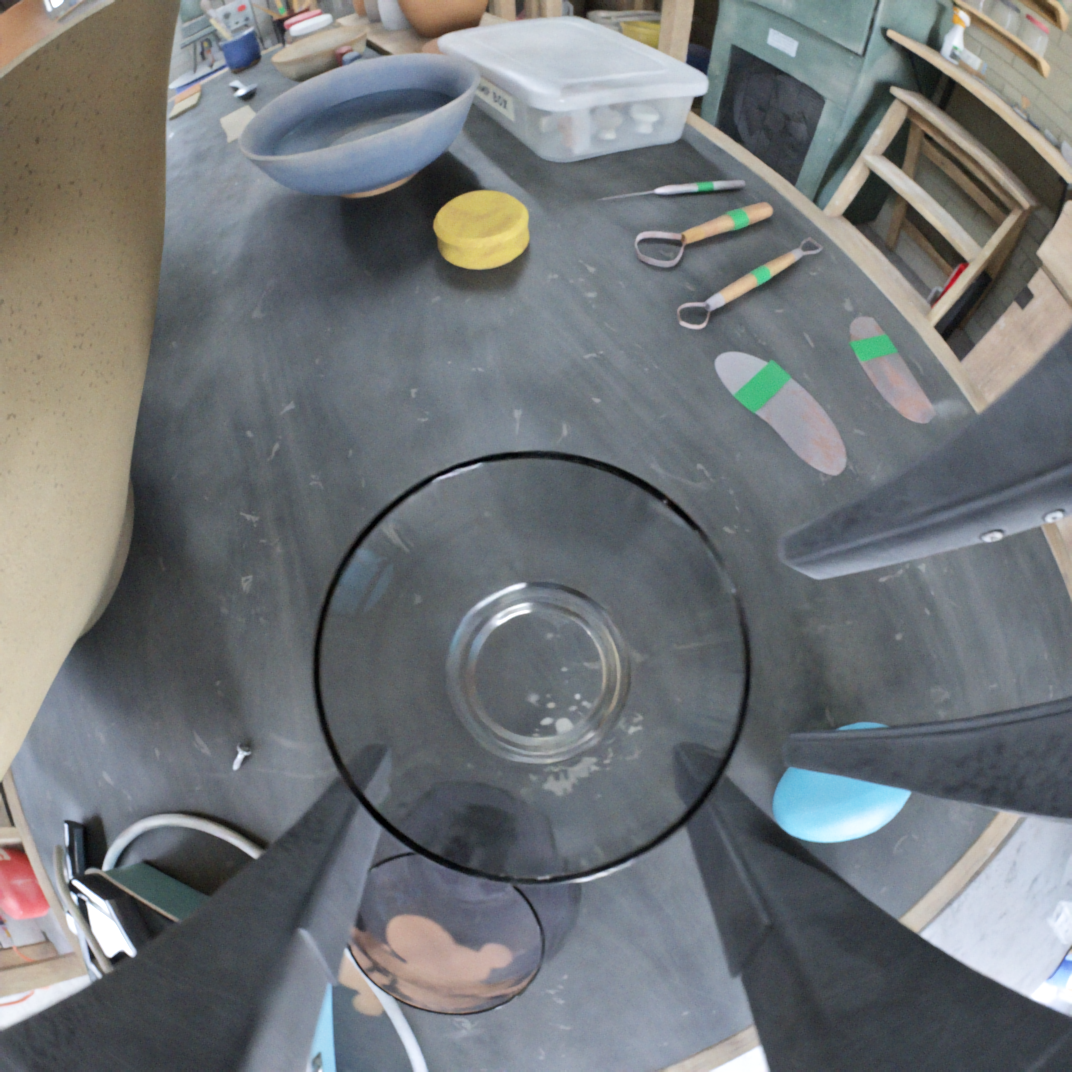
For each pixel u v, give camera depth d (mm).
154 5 54
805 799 189
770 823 73
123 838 210
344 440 305
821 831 182
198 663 259
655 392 310
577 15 1926
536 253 355
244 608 270
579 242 359
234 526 288
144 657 260
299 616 268
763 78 1110
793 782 200
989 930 202
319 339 334
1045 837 225
